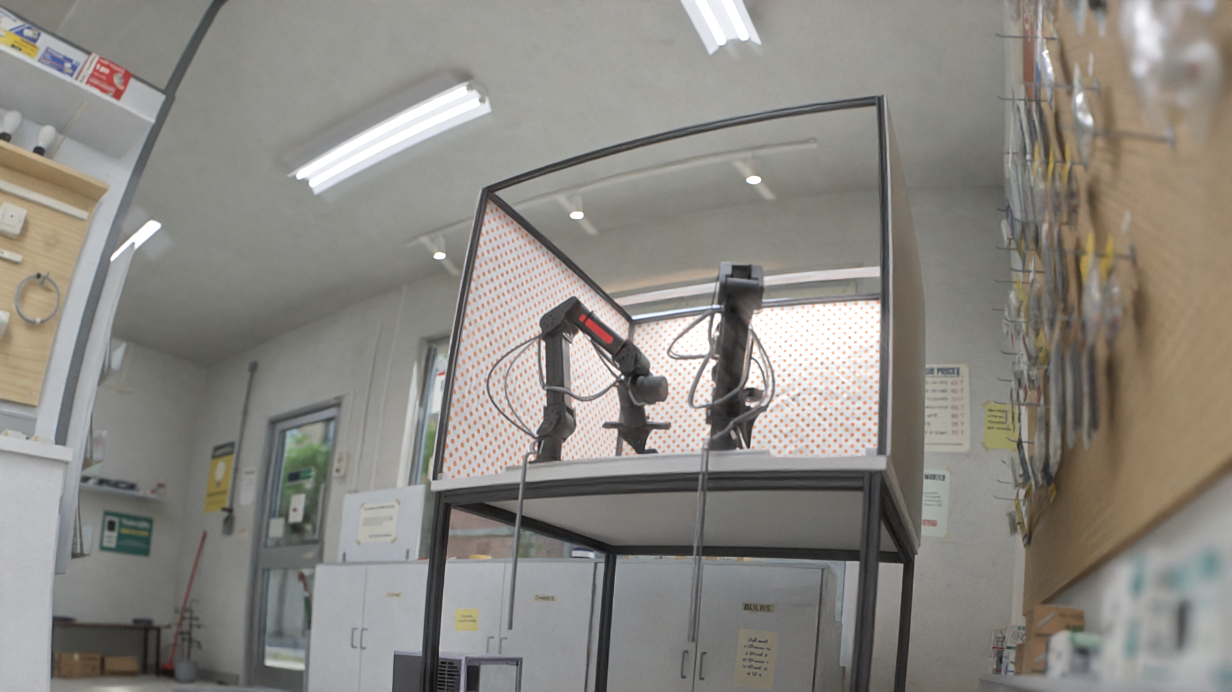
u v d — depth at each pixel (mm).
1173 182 454
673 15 1701
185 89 1681
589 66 1984
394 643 3077
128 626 4312
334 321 4107
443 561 1641
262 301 3814
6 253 986
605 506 1740
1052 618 994
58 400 1301
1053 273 967
